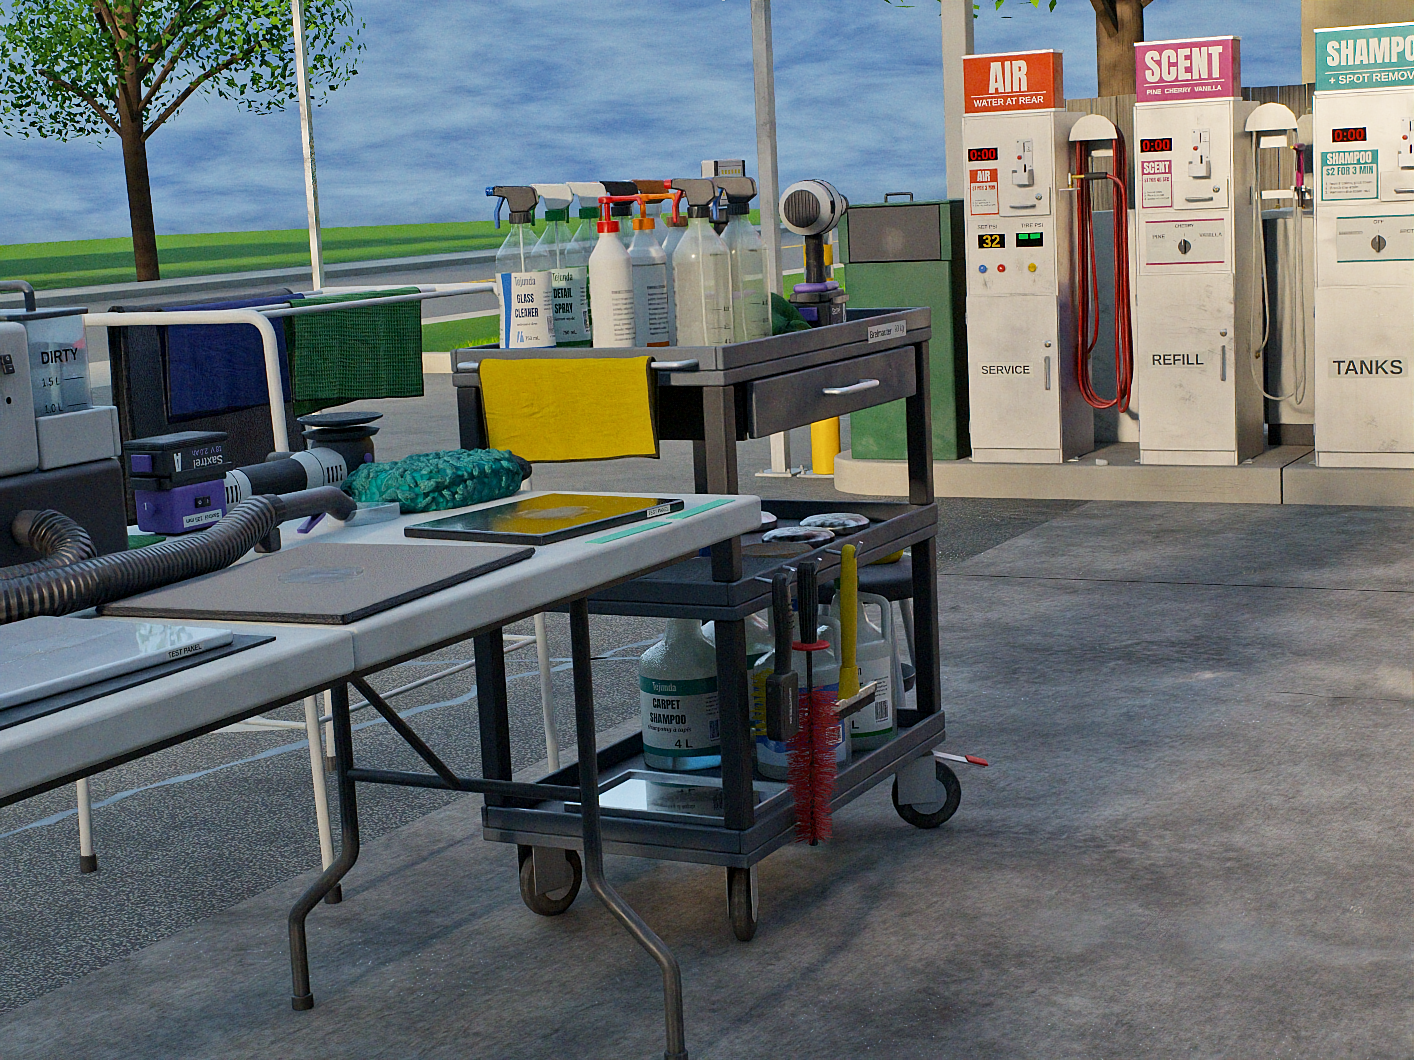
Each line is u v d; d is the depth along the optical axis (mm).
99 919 3731
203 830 4234
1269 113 7533
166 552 2461
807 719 3407
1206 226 7545
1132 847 3839
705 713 3812
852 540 3639
